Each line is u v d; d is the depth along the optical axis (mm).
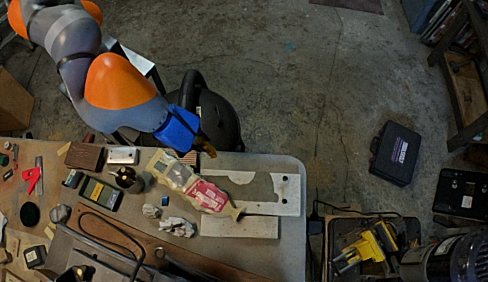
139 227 953
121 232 892
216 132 1418
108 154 1016
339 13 2528
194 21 2463
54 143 1061
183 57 2316
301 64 2299
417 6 2246
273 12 2509
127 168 954
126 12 2524
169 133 717
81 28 570
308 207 1888
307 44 2377
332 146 2045
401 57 2359
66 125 2091
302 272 905
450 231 1737
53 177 1009
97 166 1002
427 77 2290
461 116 1911
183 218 968
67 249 572
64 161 995
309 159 2009
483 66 2085
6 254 844
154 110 642
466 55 2098
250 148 2036
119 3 2577
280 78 2247
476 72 2057
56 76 2265
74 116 2120
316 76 2259
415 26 2392
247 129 2087
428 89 2243
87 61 620
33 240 914
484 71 2082
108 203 975
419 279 625
